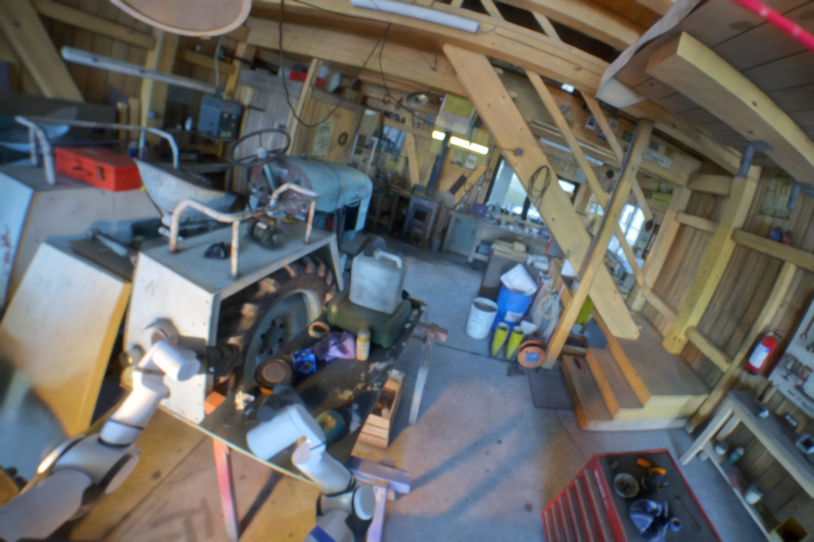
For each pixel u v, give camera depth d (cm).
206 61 184.6
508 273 314.1
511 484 131.4
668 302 349.7
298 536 56.9
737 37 55.1
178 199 70.4
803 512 91.3
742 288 241.7
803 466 89.0
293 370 75.0
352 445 66.3
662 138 348.7
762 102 72.5
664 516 61.9
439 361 228.8
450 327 288.7
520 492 127.0
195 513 41.7
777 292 190.0
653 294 372.8
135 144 73.7
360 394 89.2
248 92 249.6
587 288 259.6
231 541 41.8
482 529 95.9
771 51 52.4
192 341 35.8
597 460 93.1
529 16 483.7
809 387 134.2
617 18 205.1
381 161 506.3
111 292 43.3
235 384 65.6
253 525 50.9
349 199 238.1
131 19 95.7
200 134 208.0
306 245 113.6
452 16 175.4
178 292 50.1
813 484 78.3
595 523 72.8
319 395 77.9
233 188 273.4
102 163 49.9
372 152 453.9
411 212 460.1
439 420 165.1
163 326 44.7
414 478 113.3
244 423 50.2
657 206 431.6
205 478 53.9
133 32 98.8
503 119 228.0
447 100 320.0
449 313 315.4
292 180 164.1
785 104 70.4
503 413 194.8
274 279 90.2
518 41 194.6
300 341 96.8
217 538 39.9
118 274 48.9
